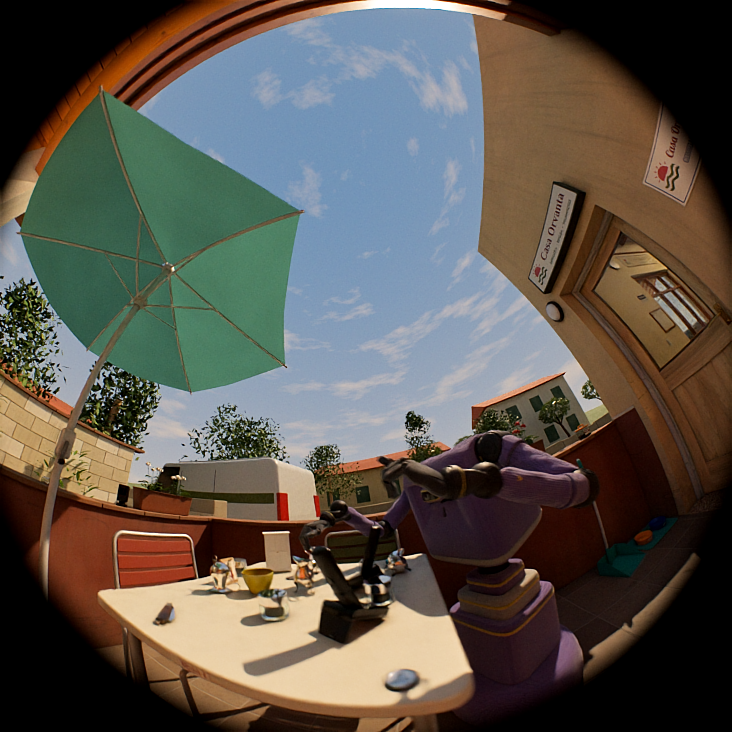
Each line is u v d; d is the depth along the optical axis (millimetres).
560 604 435
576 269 1232
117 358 1167
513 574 436
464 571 859
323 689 78
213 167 533
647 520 483
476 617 376
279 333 1315
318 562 287
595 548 605
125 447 2101
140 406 3825
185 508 1169
